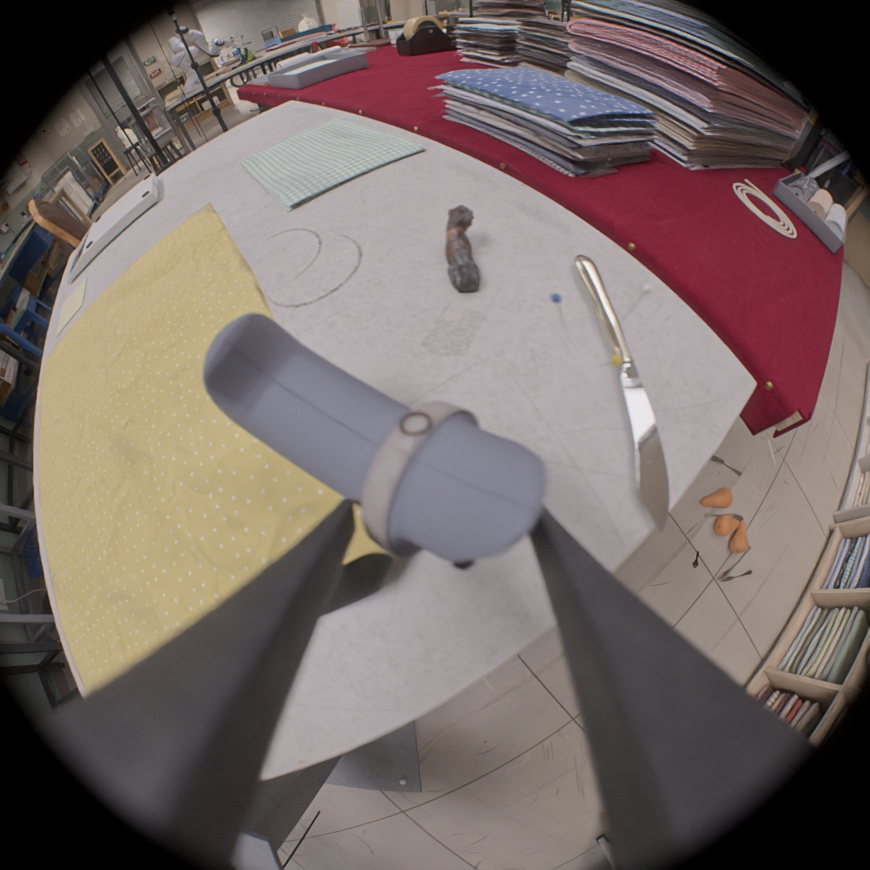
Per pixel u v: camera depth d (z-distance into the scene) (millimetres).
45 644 537
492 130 265
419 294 198
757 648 626
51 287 1782
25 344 923
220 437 176
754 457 851
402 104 336
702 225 214
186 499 164
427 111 316
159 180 377
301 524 156
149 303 231
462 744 664
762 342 169
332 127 317
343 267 213
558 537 77
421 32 460
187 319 214
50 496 174
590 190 229
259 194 273
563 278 196
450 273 194
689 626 708
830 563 610
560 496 152
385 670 130
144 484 170
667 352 174
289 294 209
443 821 555
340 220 235
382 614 140
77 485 174
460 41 418
